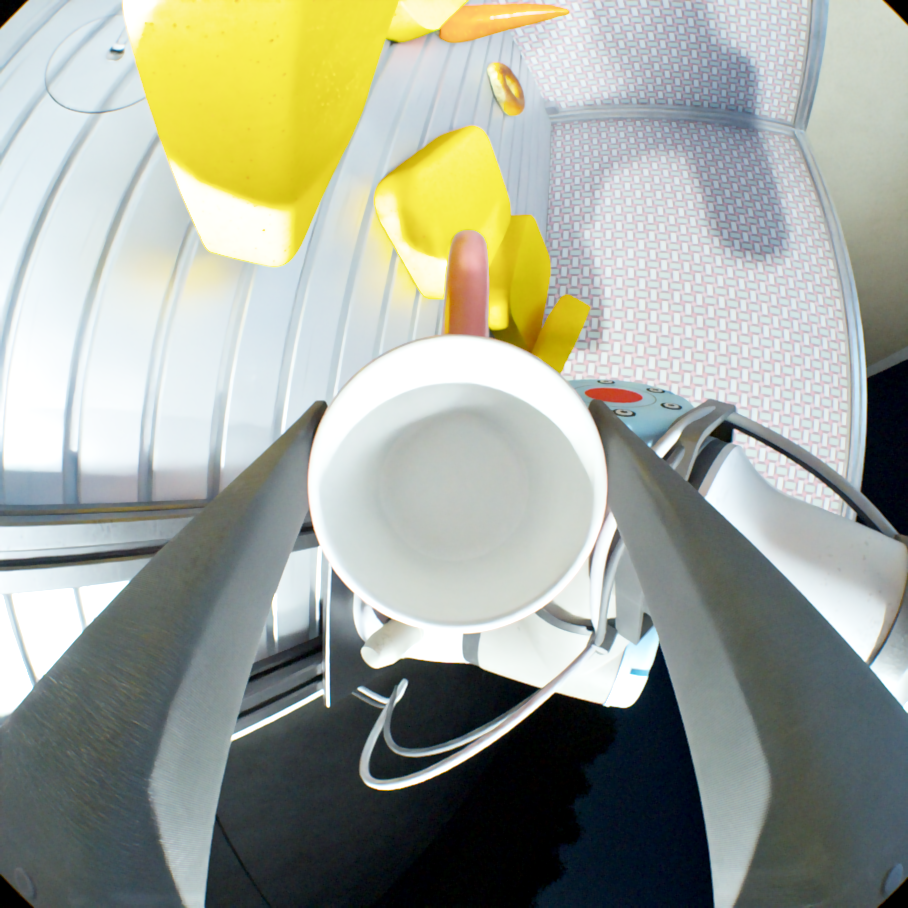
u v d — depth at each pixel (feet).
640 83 1.506
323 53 0.199
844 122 0.804
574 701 40.451
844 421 1.311
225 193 0.312
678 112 1.589
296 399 0.761
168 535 0.444
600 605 0.494
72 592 0.345
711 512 0.182
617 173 1.938
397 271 0.984
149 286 0.426
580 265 2.086
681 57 1.116
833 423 1.352
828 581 0.258
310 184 0.423
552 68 1.600
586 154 2.032
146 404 0.494
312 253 0.733
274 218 0.382
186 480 0.552
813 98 0.759
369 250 0.869
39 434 0.299
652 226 1.857
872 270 2.102
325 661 0.764
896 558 0.202
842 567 0.250
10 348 0.245
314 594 0.888
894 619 0.169
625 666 0.603
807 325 1.417
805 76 0.642
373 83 0.712
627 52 1.257
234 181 0.292
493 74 1.185
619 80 1.546
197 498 0.575
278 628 0.767
